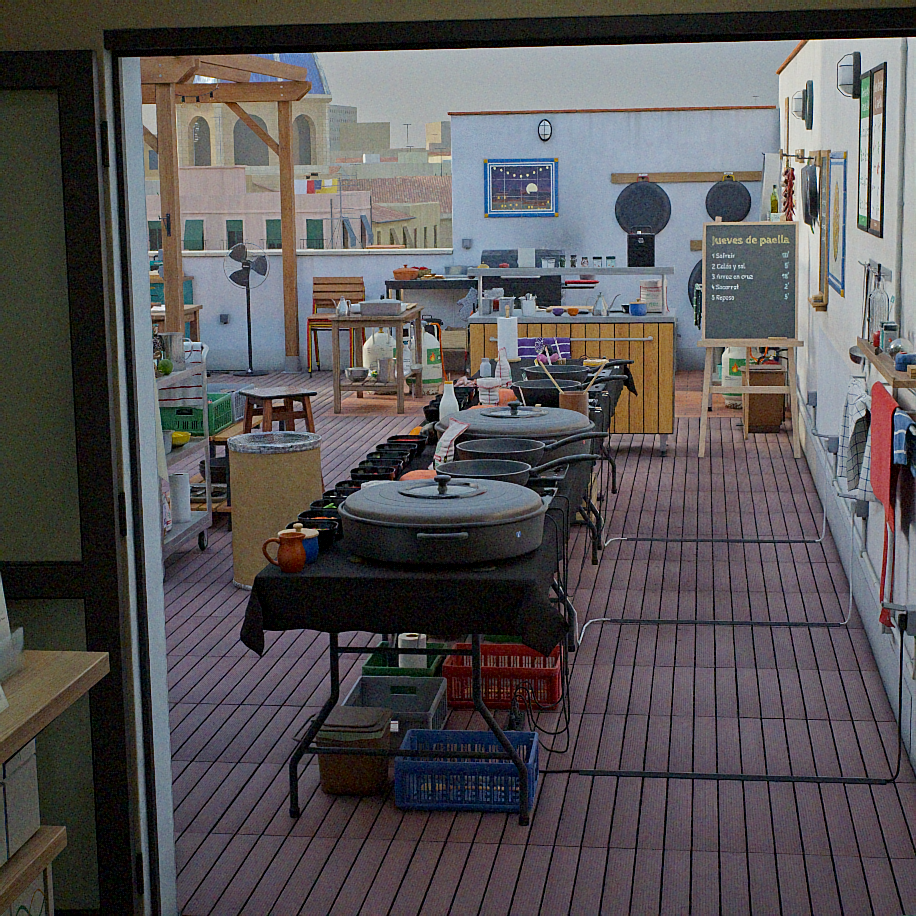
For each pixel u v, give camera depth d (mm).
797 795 5240
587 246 15975
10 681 2771
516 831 4994
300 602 4862
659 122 15709
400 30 3779
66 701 2738
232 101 15948
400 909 4483
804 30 3667
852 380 6965
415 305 14164
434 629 4819
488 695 6118
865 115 7189
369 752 5065
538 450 6018
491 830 5004
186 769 5558
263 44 3824
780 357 12863
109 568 4000
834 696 6202
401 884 4671
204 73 14738
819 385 10027
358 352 14377
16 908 2874
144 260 4164
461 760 5598
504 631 4797
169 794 4388
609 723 5943
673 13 3698
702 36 3743
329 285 16131
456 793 5145
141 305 4144
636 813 5117
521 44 3796
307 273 16365
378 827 5042
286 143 15988
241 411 9673
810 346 10891
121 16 3856
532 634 4727
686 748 5676
